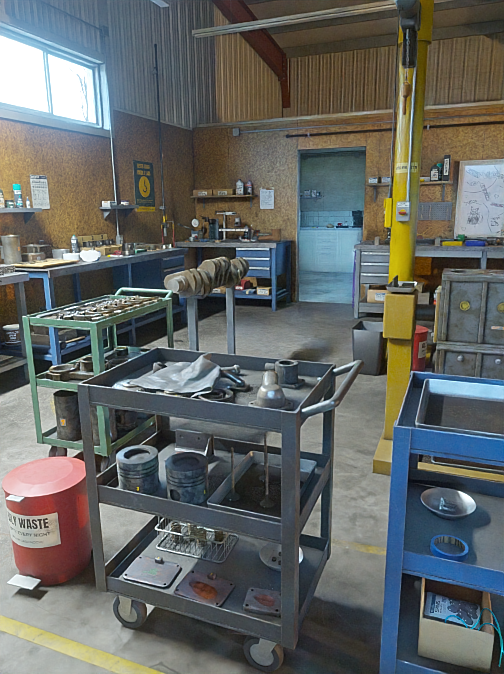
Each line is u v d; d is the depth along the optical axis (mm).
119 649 1671
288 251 7423
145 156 6573
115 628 1755
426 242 6220
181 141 7365
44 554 1918
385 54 10238
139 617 1722
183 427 3355
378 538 2208
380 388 4015
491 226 6432
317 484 1602
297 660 1621
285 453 1338
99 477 1669
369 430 3269
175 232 7404
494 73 9648
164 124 6924
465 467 2751
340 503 2472
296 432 1315
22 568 1955
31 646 1688
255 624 1506
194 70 7590
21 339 4231
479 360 2551
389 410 2907
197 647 1674
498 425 1326
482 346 2558
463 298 2582
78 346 4571
